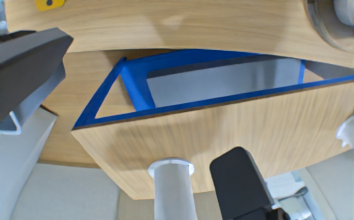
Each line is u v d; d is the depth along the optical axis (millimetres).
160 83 783
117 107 1141
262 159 510
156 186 414
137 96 929
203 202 1183
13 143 723
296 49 111
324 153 557
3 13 297
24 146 766
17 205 951
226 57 830
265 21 98
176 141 421
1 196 486
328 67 746
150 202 1169
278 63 756
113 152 432
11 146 702
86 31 94
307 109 396
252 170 71
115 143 412
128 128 385
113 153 434
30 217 897
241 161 78
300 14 94
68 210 1045
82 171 1411
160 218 328
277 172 584
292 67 772
